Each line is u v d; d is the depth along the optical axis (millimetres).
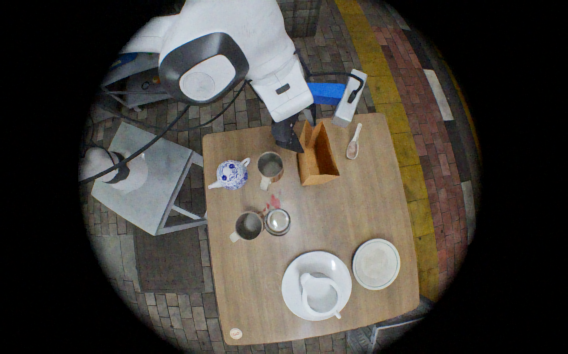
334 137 676
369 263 592
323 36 1658
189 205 1375
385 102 1527
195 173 1419
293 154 665
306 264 591
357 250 585
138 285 1260
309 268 590
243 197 638
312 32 1604
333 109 1514
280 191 641
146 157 710
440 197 1374
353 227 618
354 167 656
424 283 1255
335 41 1648
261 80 243
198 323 1215
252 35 183
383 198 635
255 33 182
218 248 608
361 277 574
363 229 617
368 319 560
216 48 175
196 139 1470
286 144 358
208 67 187
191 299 1250
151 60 1043
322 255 591
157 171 699
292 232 617
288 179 649
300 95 237
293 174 652
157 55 1049
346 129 682
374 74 1576
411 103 1525
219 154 666
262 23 177
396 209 628
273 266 597
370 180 647
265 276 591
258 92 256
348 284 571
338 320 562
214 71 194
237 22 168
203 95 217
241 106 1519
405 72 1588
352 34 1664
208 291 1263
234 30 175
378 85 1554
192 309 1236
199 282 1276
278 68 230
